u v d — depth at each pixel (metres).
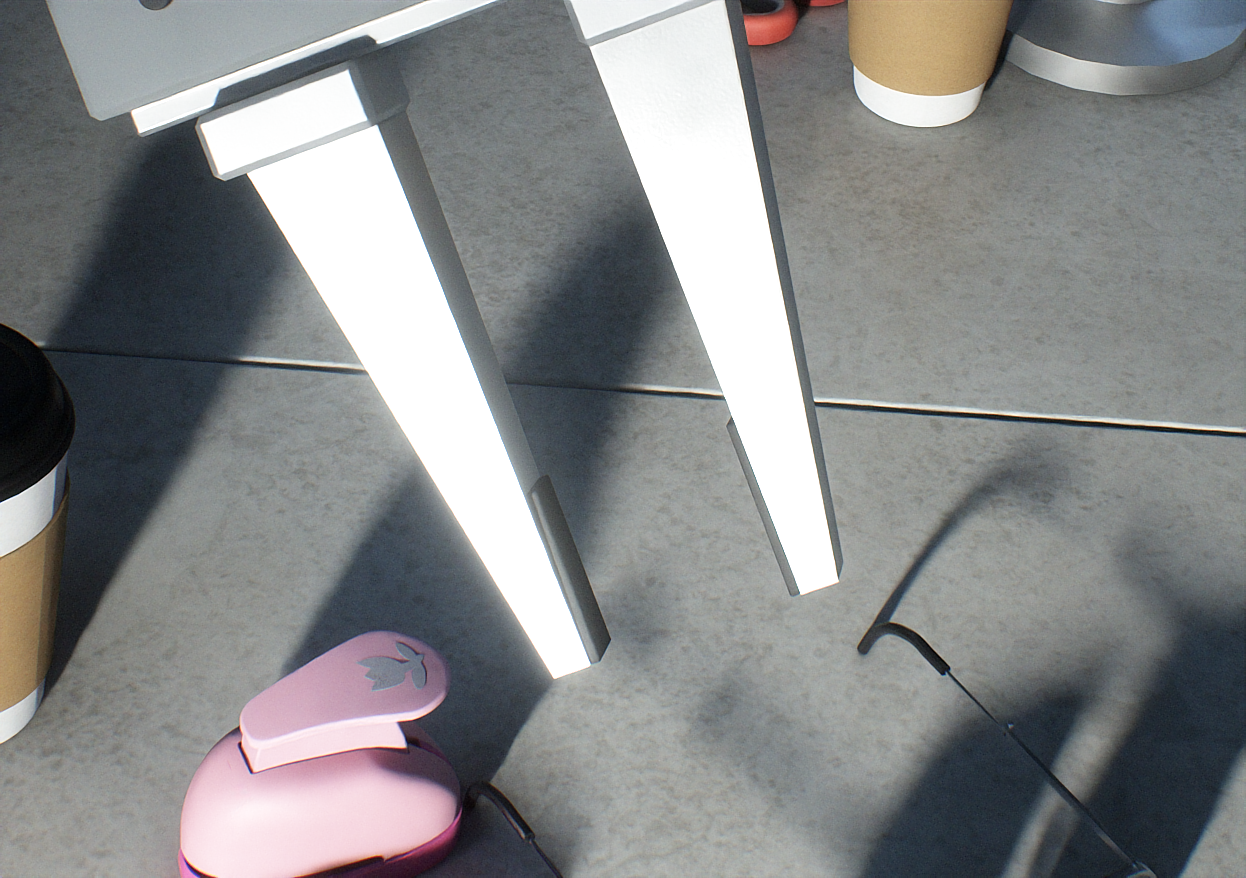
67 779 0.823
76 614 0.873
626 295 1.005
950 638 0.885
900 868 0.814
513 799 0.826
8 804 0.814
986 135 1.091
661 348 0.984
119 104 0.544
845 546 0.914
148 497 0.914
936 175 1.070
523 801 0.825
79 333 0.974
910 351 0.990
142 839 0.807
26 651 0.811
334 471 0.928
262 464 0.929
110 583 0.884
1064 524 0.927
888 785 0.837
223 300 0.992
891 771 0.842
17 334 0.802
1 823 0.809
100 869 0.798
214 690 0.852
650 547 0.909
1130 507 0.935
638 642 0.876
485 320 0.991
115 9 0.543
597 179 1.057
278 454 0.933
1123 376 0.986
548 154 1.067
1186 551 0.920
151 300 0.989
